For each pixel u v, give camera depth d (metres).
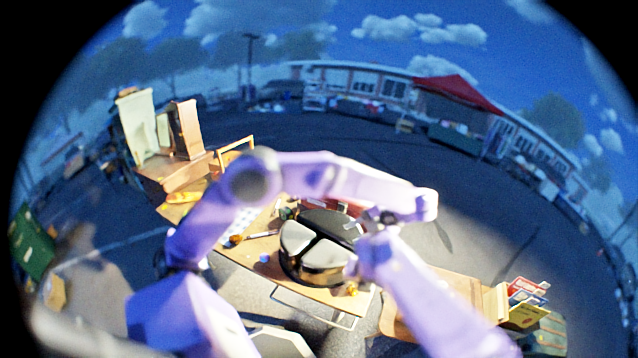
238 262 0.597
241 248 0.638
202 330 0.182
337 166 0.261
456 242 1.880
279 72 46.646
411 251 1.705
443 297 0.168
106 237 1.185
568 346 0.789
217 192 0.223
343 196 0.291
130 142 0.790
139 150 0.927
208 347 0.168
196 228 0.245
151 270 1.137
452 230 2.020
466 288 0.795
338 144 3.499
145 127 0.859
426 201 0.346
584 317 1.030
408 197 0.341
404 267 0.226
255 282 1.294
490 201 2.851
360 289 0.357
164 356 0.111
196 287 0.239
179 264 0.254
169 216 0.693
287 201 0.857
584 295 1.371
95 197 1.628
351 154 3.169
